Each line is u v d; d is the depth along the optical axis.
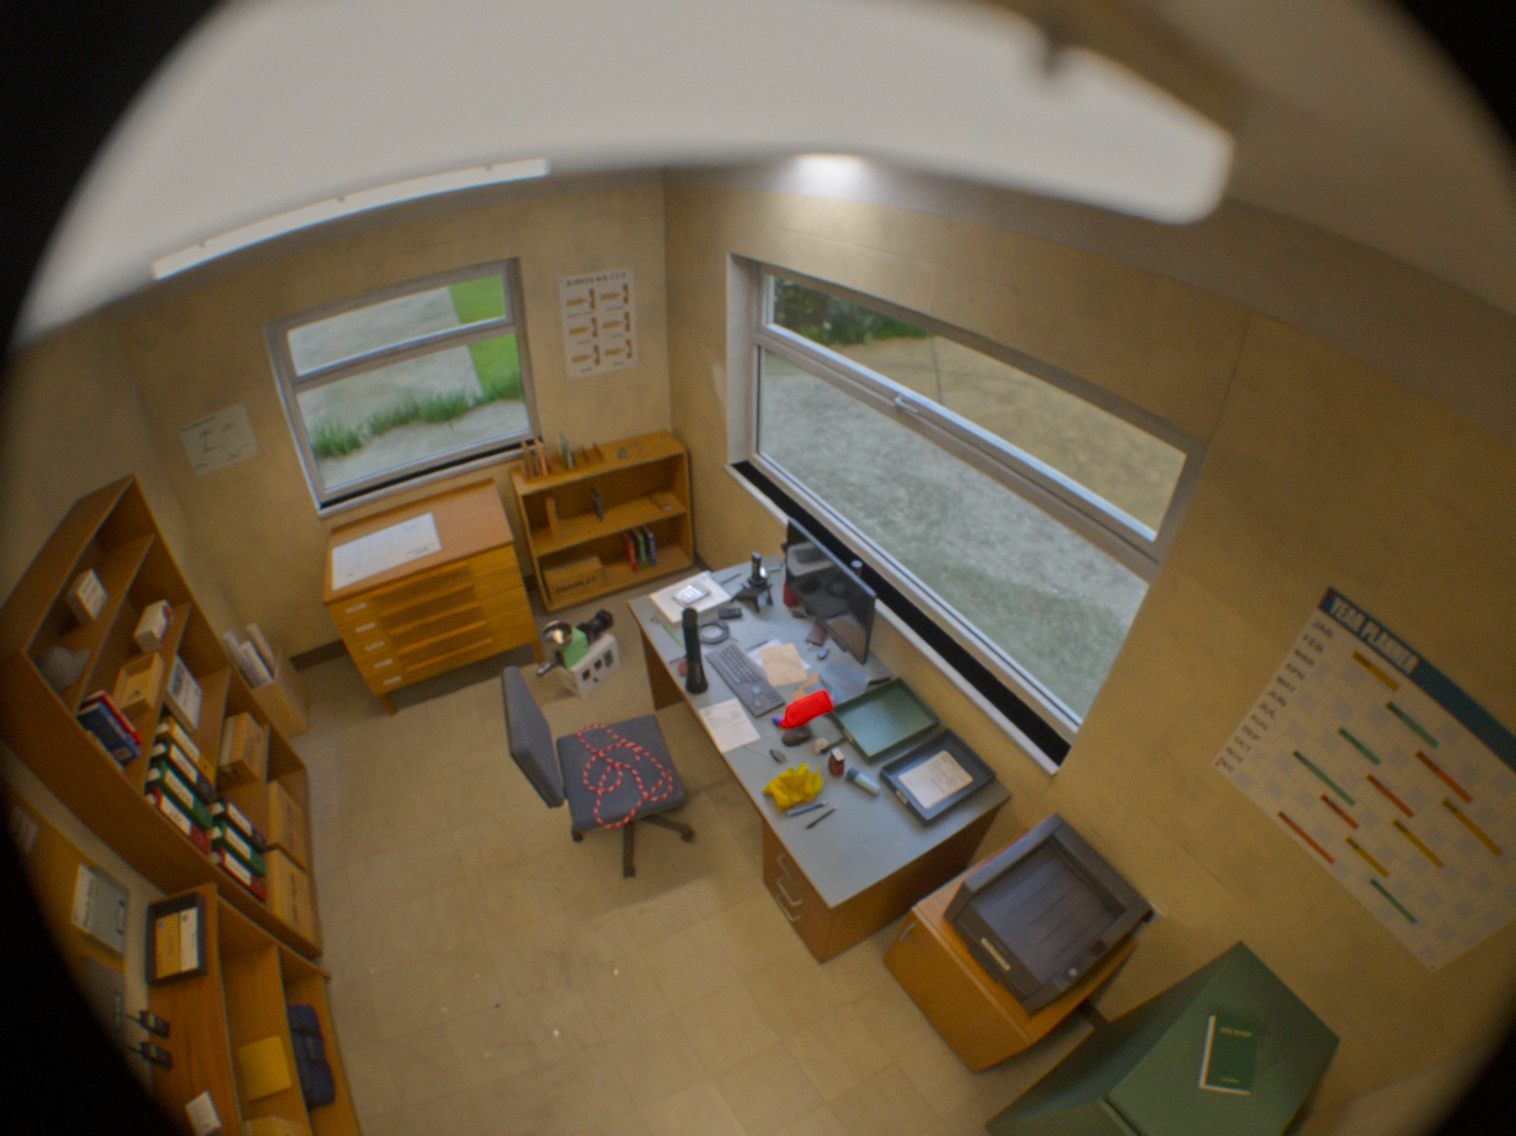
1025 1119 1.302
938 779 2.033
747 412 3.072
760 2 0.108
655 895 2.346
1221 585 1.156
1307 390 0.863
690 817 2.666
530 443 3.344
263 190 0.084
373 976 1.821
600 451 3.351
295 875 1.918
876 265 1.765
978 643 2.134
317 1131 1.182
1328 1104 0.951
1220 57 0.168
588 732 2.449
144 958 0.946
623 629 3.617
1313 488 0.912
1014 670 2.032
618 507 3.787
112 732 1.068
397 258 2.306
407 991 1.812
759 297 2.666
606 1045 1.809
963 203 1.396
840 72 0.132
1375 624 0.851
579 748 2.380
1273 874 1.146
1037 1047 1.847
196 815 1.339
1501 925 0.593
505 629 3.037
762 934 2.246
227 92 0.060
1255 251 0.846
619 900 2.309
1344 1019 0.943
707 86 0.121
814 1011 1.994
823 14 0.117
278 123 0.072
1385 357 0.706
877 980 2.103
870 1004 2.022
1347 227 0.553
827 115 0.144
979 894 1.577
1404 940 0.809
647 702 3.188
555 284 2.860
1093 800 1.667
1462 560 0.670
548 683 3.236
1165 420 1.266
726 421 3.046
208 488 2.236
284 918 1.658
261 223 1.018
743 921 2.286
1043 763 1.788
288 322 2.202
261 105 0.067
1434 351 0.621
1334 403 0.823
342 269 2.166
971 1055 1.702
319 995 1.625
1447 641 0.720
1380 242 0.536
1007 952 1.454
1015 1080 1.746
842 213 1.801
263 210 0.092
